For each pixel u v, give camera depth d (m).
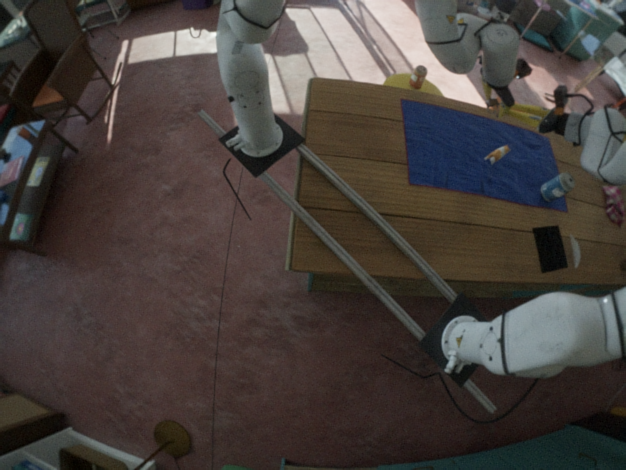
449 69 0.438
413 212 0.710
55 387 1.292
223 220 1.652
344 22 2.228
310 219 0.676
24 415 0.949
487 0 2.433
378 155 0.752
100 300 1.487
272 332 1.490
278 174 1.741
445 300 1.557
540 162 0.782
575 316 0.215
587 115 0.390
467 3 2.305
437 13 0.330
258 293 1.545
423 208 0.714
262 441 1.314
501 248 0.691
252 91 0.491
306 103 0.814
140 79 1.994
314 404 1.387
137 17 2.327
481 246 0.691
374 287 0.637
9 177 1.217
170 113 1.874
